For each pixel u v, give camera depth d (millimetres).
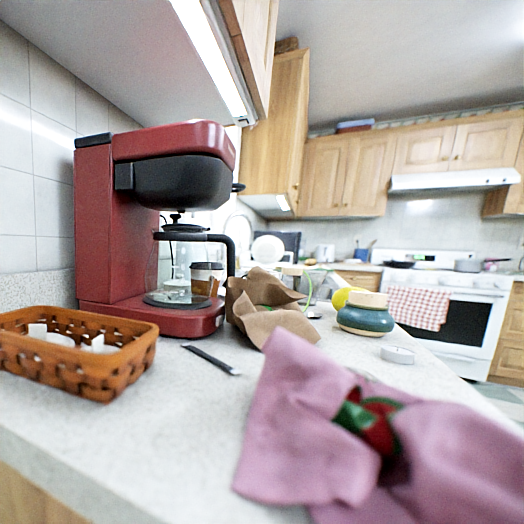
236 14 387
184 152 407
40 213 505
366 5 1444
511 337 2115
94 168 478
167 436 229
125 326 374
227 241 511
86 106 575
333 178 2761
